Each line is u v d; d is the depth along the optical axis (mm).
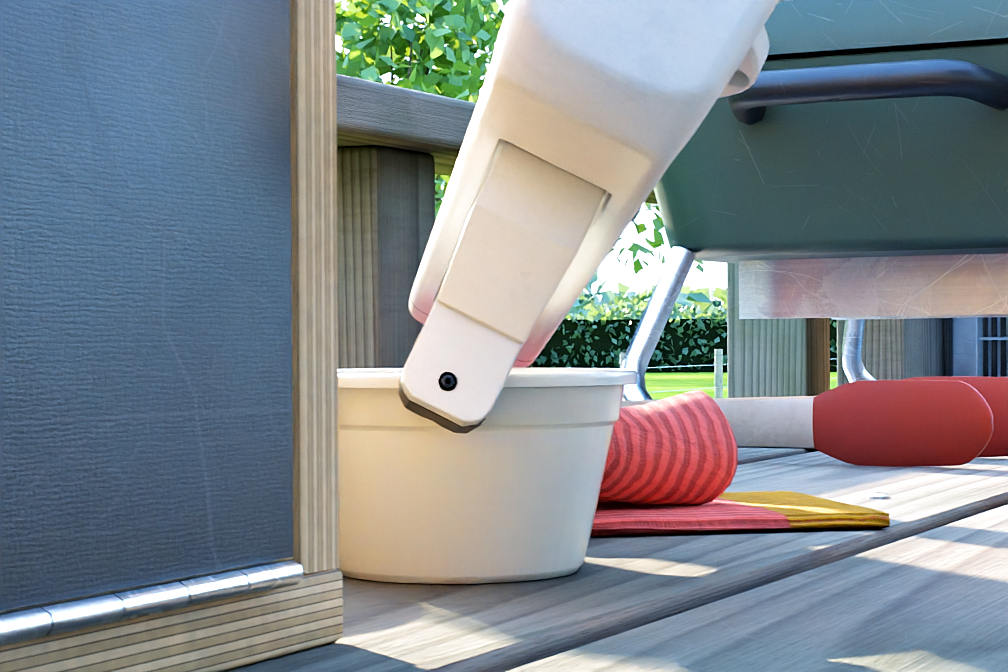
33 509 275
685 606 406
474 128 397
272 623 327
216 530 313
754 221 1040
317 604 339
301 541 336
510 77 365
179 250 305
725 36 365
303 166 336
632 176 379
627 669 317
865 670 314
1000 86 956
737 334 2340
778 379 2320
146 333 298
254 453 323
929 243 1007
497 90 371
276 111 329
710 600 417
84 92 285
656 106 362
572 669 317
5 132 271
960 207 995
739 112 1000
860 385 790
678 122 364
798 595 404
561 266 394
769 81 971
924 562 460
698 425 561
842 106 1010
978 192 990
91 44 287
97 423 288
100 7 289
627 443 539
